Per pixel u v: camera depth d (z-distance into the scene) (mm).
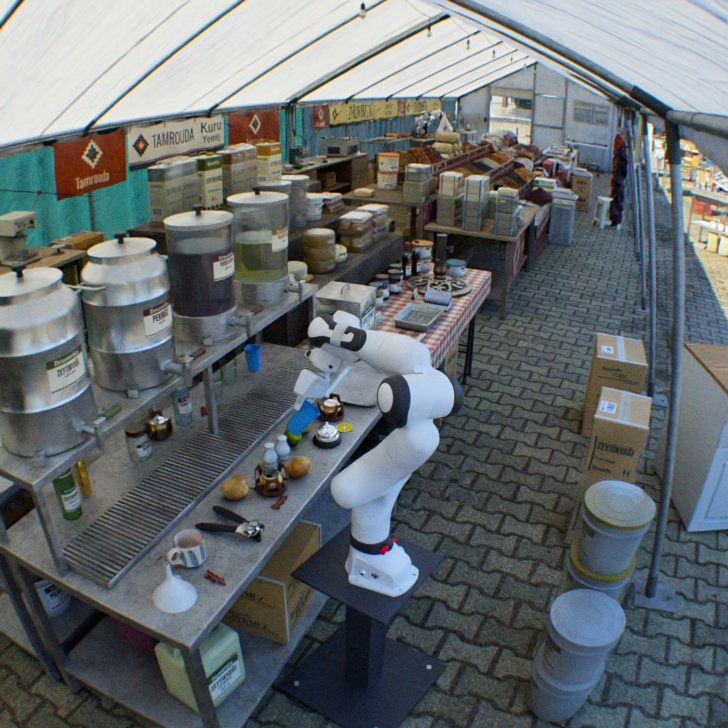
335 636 2309
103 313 1686
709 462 2665
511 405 4034
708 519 2781
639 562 2650
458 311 3450
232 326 2170
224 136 7234
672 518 2926
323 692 2056
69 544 1590
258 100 7511
